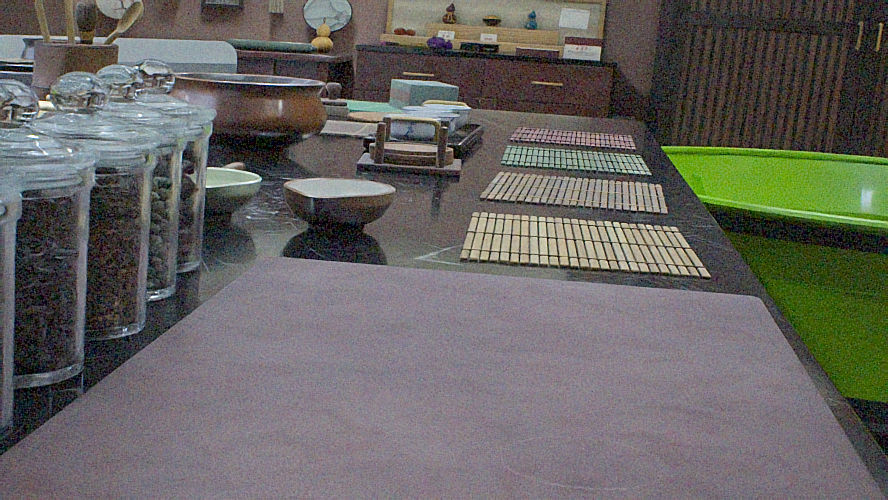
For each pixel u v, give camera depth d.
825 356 2.133
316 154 1.369
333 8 5.181
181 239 0.739
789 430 0.511
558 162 1.429
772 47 4.544
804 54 4.535
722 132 4.624
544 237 0.931
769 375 0.592
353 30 5.245
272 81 1.406
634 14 5.134
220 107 1.274
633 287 0.771
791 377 0.591
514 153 1.493
